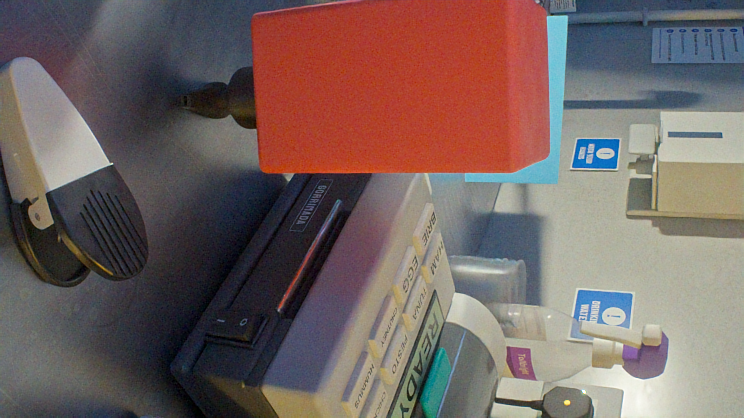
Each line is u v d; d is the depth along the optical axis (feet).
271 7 1.364
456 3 0.850
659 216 2.907
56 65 0.876
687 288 2.563
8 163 0.794
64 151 0.804
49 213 0.787
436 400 1.344
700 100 3.484
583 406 2.055
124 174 1.010
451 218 2.560
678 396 2.217
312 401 0.972
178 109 1.119
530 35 0.913
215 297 1.184
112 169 0.860
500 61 0.838
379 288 1.147
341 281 1.136
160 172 1.086
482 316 1.557
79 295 0.934
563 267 2.827
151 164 1.065
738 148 2.612
